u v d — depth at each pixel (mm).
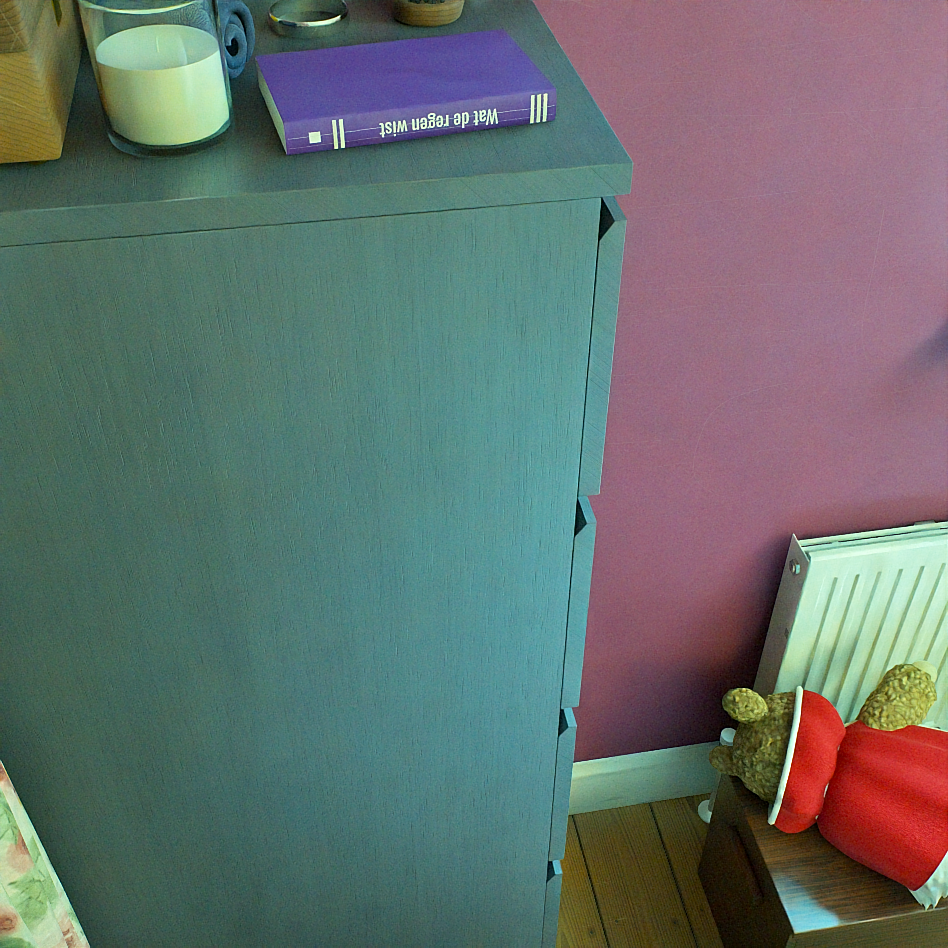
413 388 787
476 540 896
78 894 1116
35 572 835
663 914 1911
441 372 782
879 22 1181
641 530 1617
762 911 1664
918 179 1315
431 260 723
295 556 872
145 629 894
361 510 853
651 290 1349
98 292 696
